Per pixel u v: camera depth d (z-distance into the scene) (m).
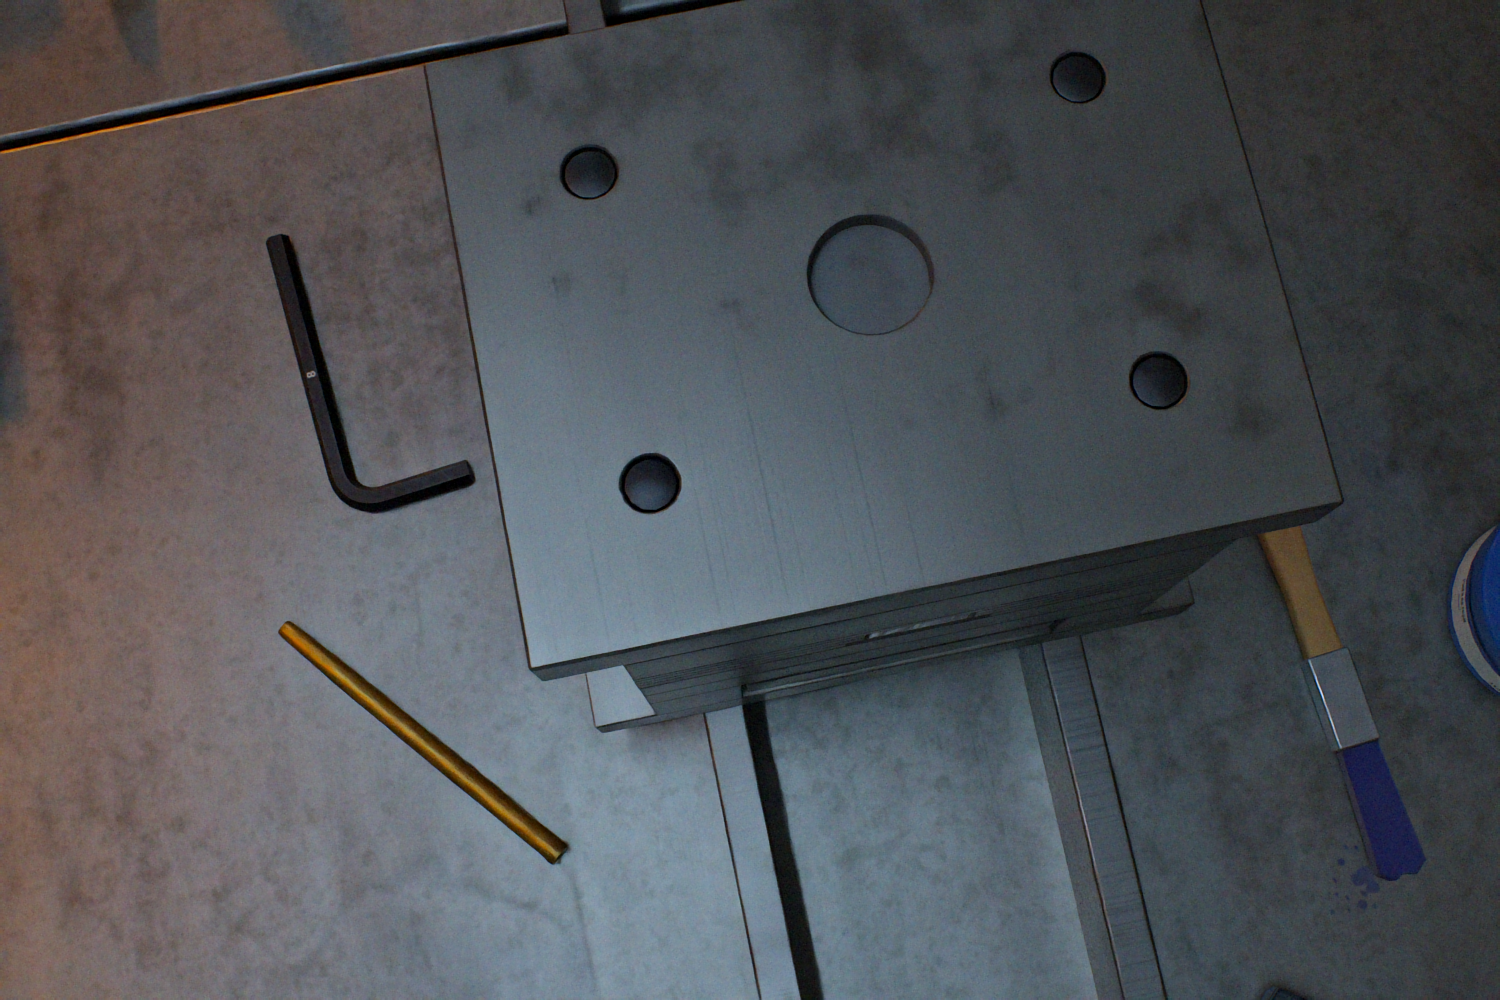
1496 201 0.661
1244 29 0.678
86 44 0.688
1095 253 0.425
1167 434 0.415
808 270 0.426
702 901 0.614
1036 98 0.433
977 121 0.432
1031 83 0.434
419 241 0.667
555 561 0.412
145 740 0.630
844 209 0.428
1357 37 0.676
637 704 0.557
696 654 0.436
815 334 0.422
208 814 0.624
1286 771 0.619
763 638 0.432
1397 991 0.602
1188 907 0.610
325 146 0.676
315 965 0.613
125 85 0.684
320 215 0.670
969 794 0.620
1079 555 0.410
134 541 0.646
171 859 0.621
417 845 0.620
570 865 0.618
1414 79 0.672
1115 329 0.421
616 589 0.410
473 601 0.638
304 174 0.674
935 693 0.627
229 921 0.616
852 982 0.607
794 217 0.428
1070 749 0.573
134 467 0.651
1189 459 0.414
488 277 0.427
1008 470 0.414
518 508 0.415
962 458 0.415
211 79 0.683
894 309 0.429
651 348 0.422
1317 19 0.678
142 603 0.641
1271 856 0.613
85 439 0.654
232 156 0.676
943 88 0.434
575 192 0.432
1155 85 0.433
